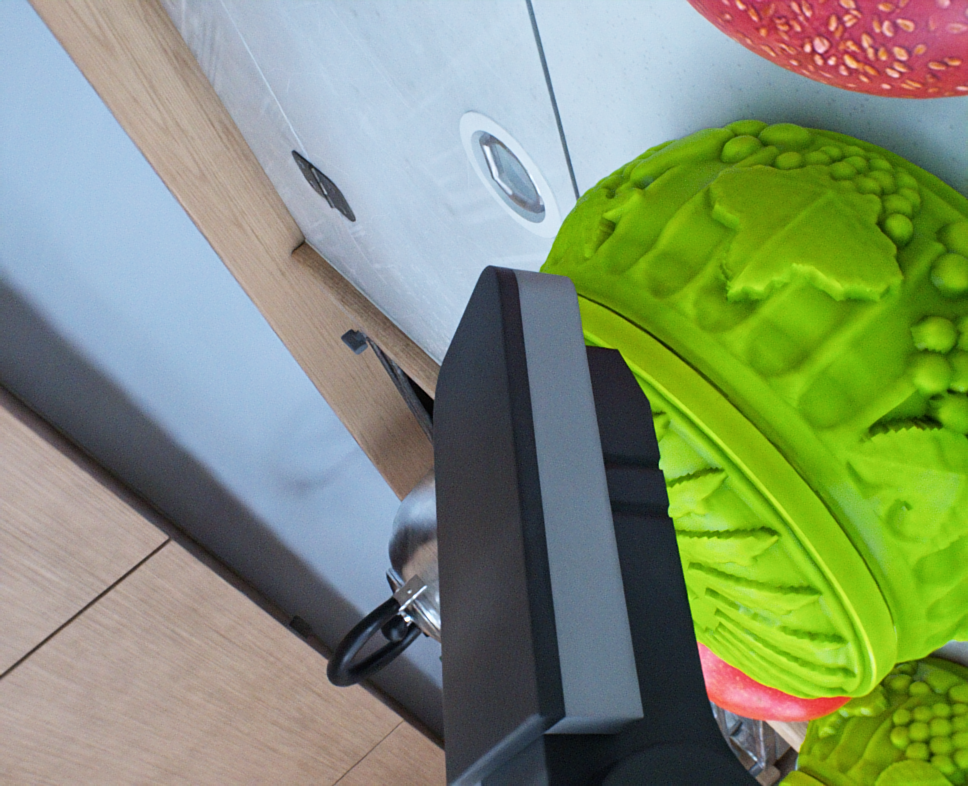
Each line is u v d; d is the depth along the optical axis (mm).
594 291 164
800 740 468
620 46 211
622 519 67
